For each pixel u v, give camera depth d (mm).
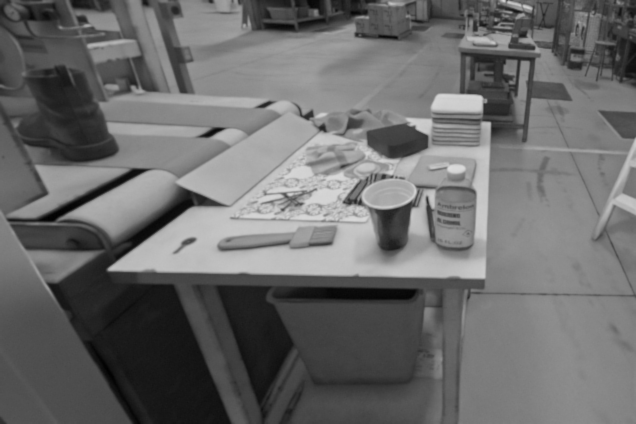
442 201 624
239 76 4330
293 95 3854
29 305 412
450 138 1093
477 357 1324
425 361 1055
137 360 653
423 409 938
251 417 834
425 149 1063
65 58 842
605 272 1785
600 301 1614
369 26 7553
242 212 720
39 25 810
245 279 589
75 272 545
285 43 6412
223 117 982
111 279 599
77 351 465
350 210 755
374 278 603
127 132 859
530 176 2632
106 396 505
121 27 1060
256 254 624
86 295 562
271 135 972
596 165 2892
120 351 621
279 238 648
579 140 3351
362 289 1092
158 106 1015
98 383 493
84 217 579
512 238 1967
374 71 5093
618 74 6159
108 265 593
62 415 452
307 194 796
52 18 777
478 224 753
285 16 7463
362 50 6406
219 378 754
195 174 747
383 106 3768
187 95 1122
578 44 8799
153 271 572
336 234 688
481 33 3654
